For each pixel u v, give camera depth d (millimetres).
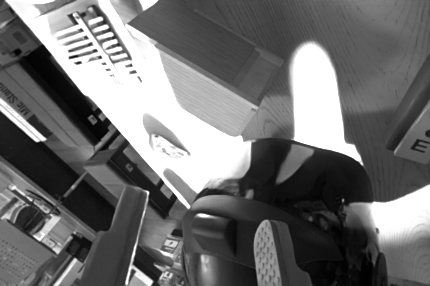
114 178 1826
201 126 480
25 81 1450
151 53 384
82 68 445
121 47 364
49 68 1476
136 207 118
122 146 1835
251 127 431
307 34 295
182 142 539
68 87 1553
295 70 331
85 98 2259
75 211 3628
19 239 2028
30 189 3414
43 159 3372
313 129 383
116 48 368
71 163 3525
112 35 354
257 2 294
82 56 408
